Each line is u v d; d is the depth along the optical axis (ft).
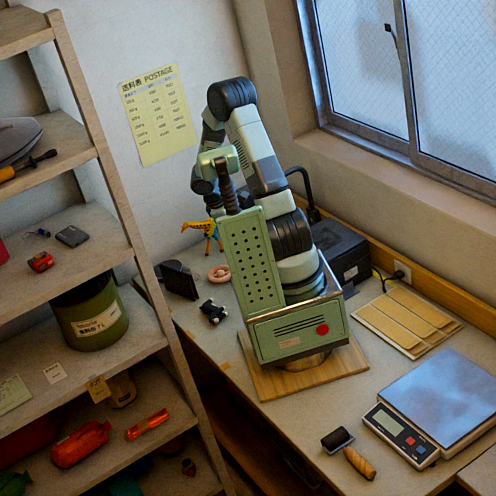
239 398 9.248
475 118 6.011
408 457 5.510
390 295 7.136
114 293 7.399
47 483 7.725
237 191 7.005
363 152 7.511
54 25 5.609
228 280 7.997
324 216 8.097
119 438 8.035
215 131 6.370
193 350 9.444
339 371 6.456
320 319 6.222
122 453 7.845
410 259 7.177
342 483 5.542
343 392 6.298
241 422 9.164
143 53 7.516
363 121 7.589
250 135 5.977
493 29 5.385
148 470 9.117
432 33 5.969
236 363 6.898
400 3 6.086
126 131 7.765
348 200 7.681
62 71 7.158
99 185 7.851
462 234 6.265
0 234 7.491
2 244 7.027
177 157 8.207
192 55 7.807
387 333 6.715
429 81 6.286
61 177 7.592
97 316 7.246
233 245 5.674
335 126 8.033
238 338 7.182
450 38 5.818
